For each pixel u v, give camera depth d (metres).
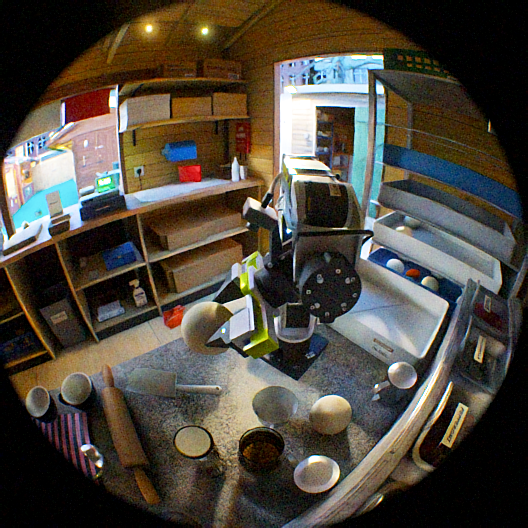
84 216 1.304
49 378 1.213
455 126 0.740
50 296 1.536
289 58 1.314
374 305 0.719
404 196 0.747
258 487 0.291
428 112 0.829
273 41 1.325
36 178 10.098
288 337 0.520
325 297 0.238
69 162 11.432
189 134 1.990
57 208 1.538
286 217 0.289
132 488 0.249
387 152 0.734
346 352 0.574
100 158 5.609
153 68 1.433
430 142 0.903
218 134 2.168
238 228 2.203
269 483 0.298
